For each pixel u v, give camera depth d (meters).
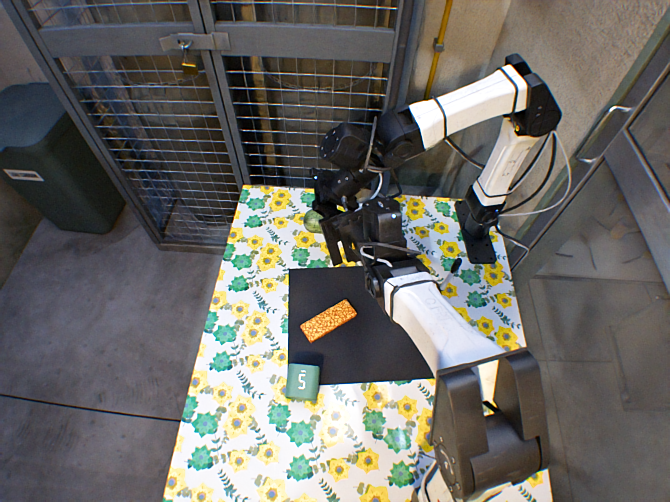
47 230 1.786
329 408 0.686
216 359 0.734
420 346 0.401
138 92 1.106
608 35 0.691
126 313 1.547
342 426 0.669
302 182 1.413
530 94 0.526
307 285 0.830
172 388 1.380
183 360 1.442
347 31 0.827
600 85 0.724
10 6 0.779
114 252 1.720
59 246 1.733
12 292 1.585
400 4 0.765
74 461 1.218
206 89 1.152
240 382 0.710
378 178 0.879
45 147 1.267
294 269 0.852
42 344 1.455
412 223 0.937
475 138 1.508
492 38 1.291
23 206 1.701
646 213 0.598
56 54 0.896
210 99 1.188
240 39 0.857
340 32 0.830
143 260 1.698
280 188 0.995
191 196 1.516
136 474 1.208
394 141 0.576
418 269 0.489
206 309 1.568
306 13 0.876
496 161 0.698
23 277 1.630
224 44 0.866
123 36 0.855
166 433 1.289
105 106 1.656
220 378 0.713
